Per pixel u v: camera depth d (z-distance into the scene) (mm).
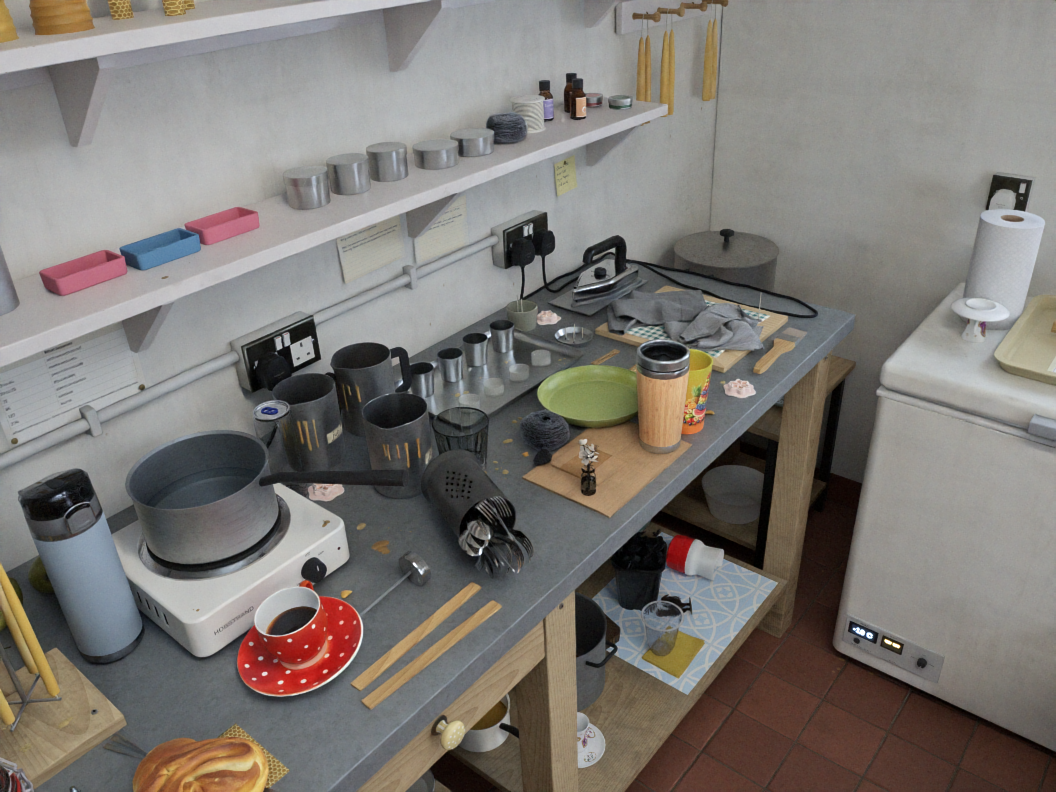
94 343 1249
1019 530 1723
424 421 1316
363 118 1510
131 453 1350
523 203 1917
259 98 1343
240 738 928
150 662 1080
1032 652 1813
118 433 1323
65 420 1247
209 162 1309
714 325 1727
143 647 1103
